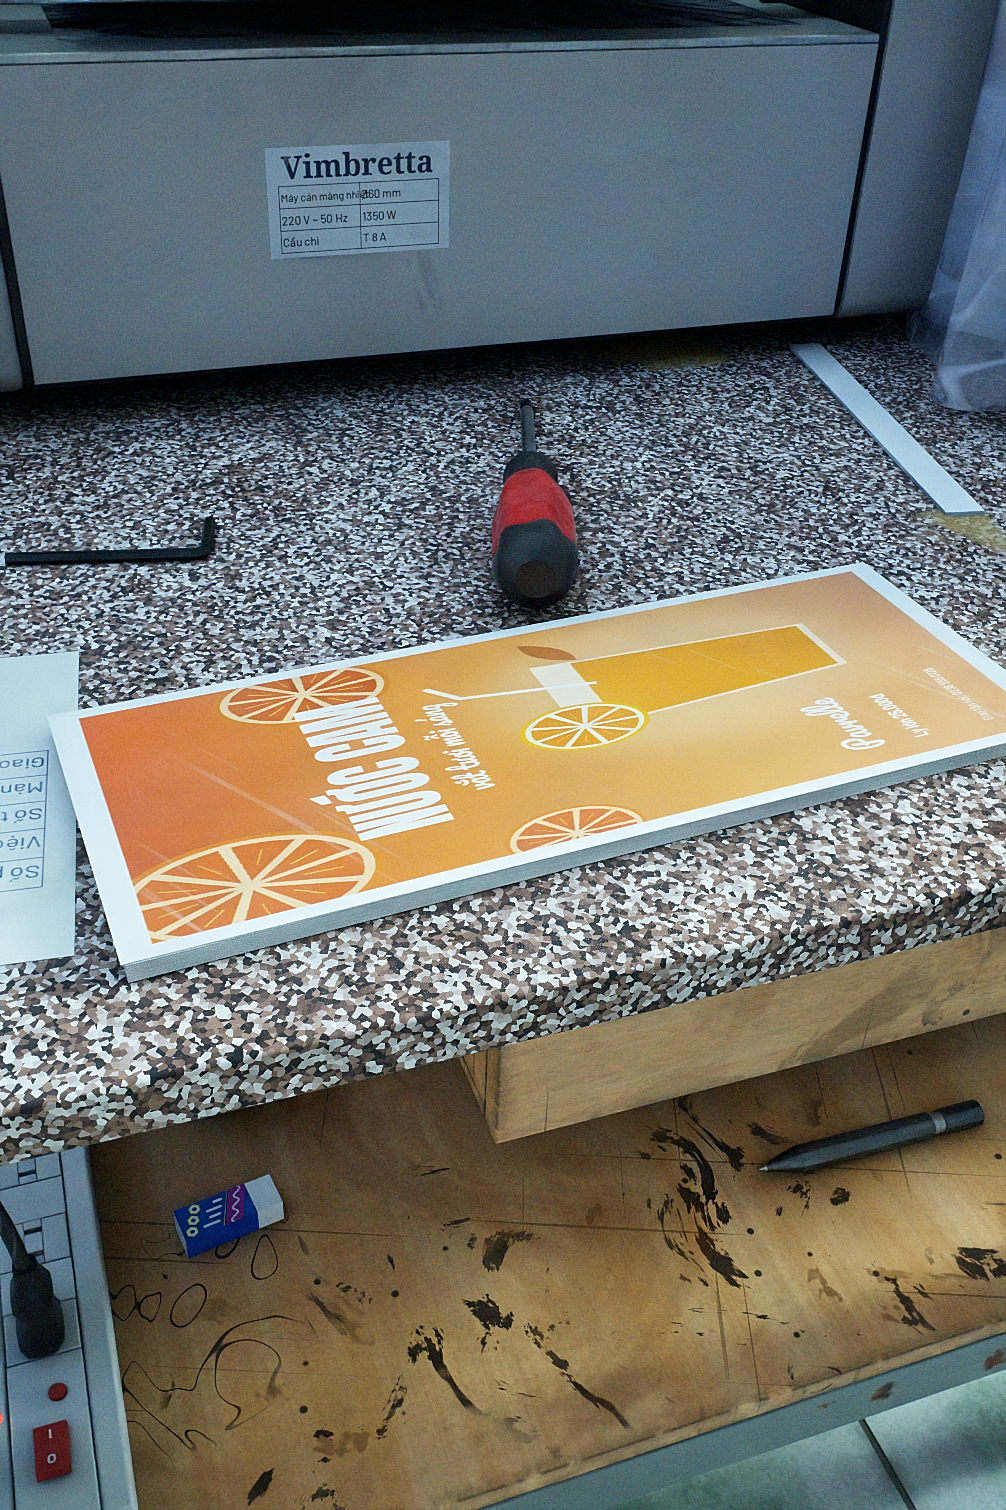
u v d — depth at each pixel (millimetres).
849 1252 688
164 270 598
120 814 391
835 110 658
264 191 594
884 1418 777
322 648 479
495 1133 496
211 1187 706
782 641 481
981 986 544
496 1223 694
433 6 667
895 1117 757
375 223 616
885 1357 643
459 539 548
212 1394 618
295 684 448
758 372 708
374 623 494
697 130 642
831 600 505
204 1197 701
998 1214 708
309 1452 599
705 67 627
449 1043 351
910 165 686
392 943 362
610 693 450
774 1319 657
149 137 568
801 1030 521
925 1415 779
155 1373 625
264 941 358
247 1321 647
